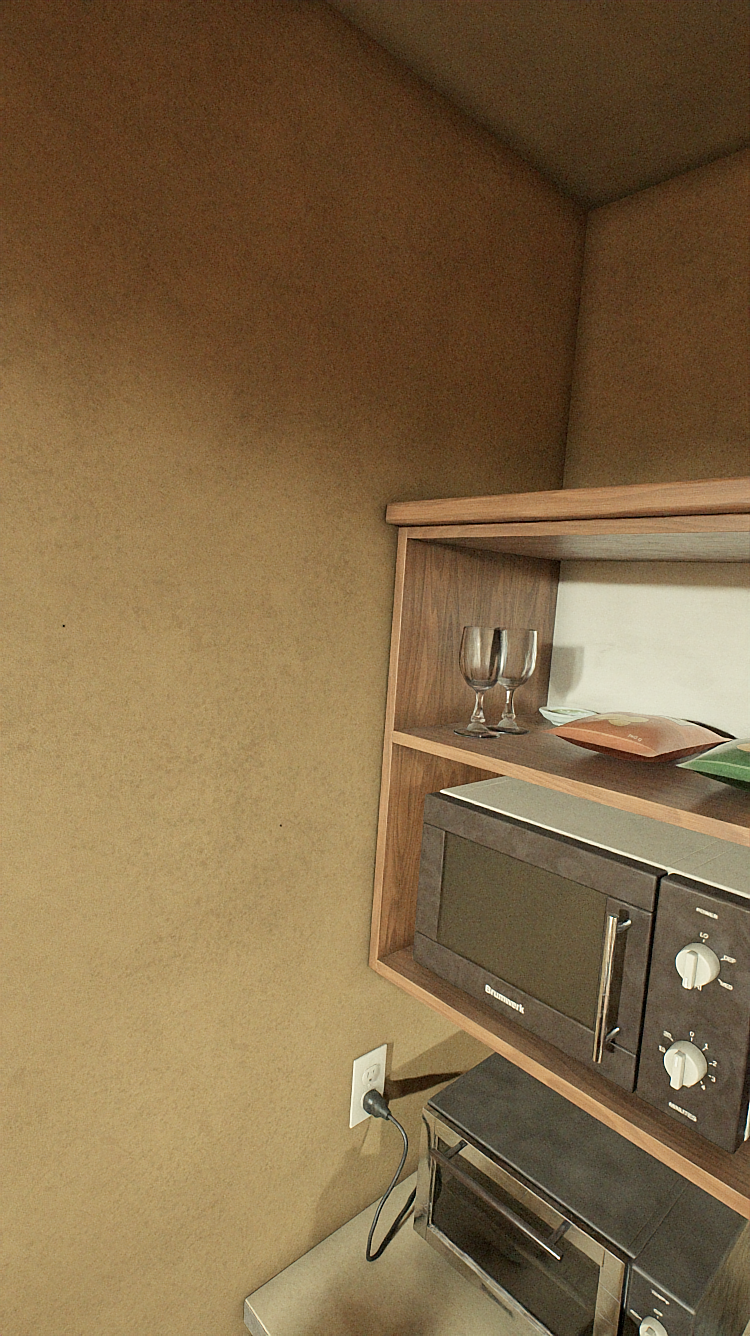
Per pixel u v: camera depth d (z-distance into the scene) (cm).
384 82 89.0
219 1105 91.4
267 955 93.7
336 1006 103.9
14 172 62.7
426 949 100.9
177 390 75.5
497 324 109.5
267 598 86.7
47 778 71.2
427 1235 105.1
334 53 83.5
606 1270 83.9
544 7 80.8
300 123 81.6
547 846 85.1
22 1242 75.5
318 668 93.6
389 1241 108.7
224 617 82.9
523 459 118.3
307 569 90.3
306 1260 104.7
